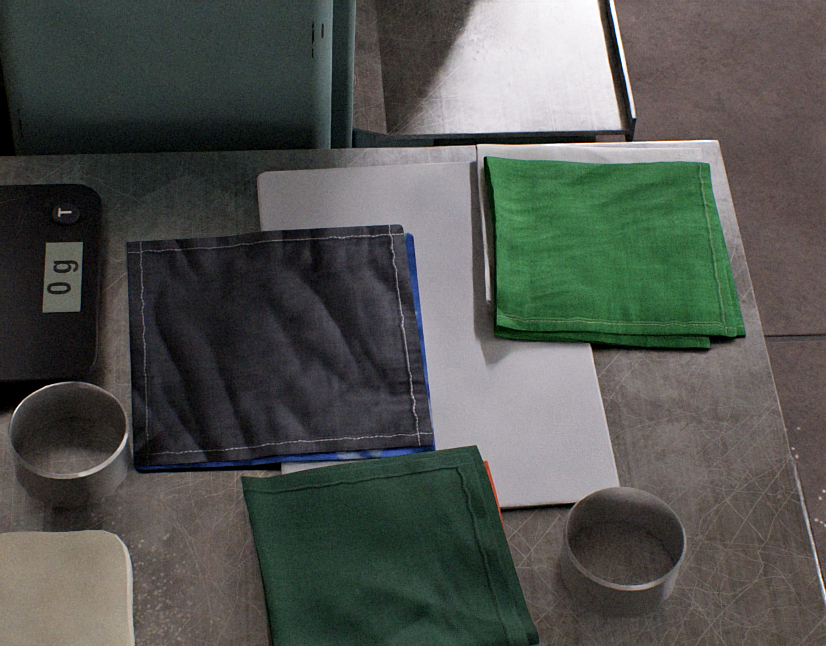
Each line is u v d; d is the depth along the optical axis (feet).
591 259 4.576
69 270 4.456
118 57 4.721
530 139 5.494
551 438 4.287
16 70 4.735
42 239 4.511
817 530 7.570
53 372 4.280
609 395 4.380
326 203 4.680
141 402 4.305
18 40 4.660
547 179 4.715
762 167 8.738
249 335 4.425
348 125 5.246
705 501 4.217
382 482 4.162
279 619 3.940
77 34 4.659
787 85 9.064
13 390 4.320
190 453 4.226
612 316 4.484
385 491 4.147
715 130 8.867
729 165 8.737
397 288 4.518
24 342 4.327
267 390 4.328
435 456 4.218
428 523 4.112
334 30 4.992
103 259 4.560
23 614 3.880
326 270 4.542
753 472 4.269
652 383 4.406
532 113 5.508
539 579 4.080
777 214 8.569
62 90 4.787
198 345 4.408
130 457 4.212
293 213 4.656
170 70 4.764
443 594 4.014
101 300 4.485
